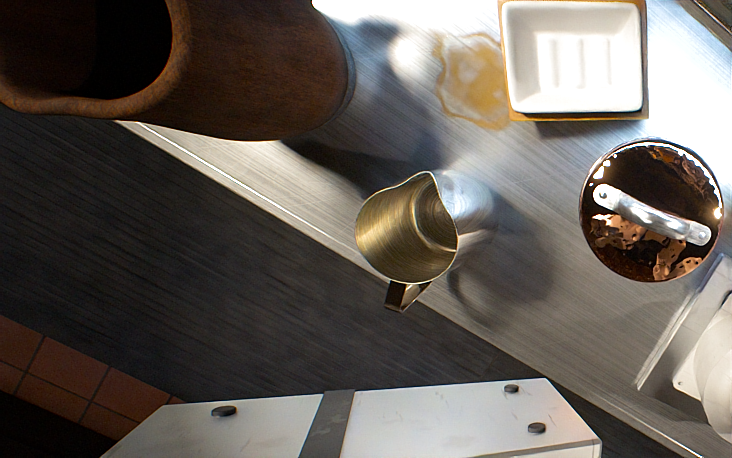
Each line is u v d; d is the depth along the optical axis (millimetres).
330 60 371
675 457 1485
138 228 1147
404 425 162
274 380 1283
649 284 512
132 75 327
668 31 446
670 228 323
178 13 261
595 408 1410
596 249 355
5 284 1149
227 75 295
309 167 445
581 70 424
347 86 409
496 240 482
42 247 1136
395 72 431
